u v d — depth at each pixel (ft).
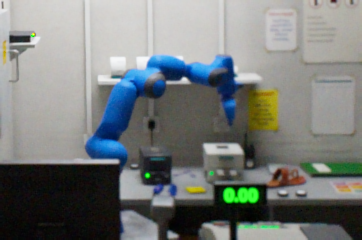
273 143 13.593
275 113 13.547
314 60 13.433
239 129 13.618
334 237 6.800
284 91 13.515
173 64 11.167
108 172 7.057
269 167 13.294
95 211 7.172
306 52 13.433
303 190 12.125
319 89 13.464
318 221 13.555
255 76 13.154
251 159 13.368
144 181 12.571
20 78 13.830
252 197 6.719
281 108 13.540
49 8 13.704
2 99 9.788
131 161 13.794
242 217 13.645
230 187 6.728
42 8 13.713
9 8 13.649
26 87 13.834
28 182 7.136
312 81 13.465
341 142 13.508
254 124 13.587
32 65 13.798
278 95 13.528
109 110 10.831
